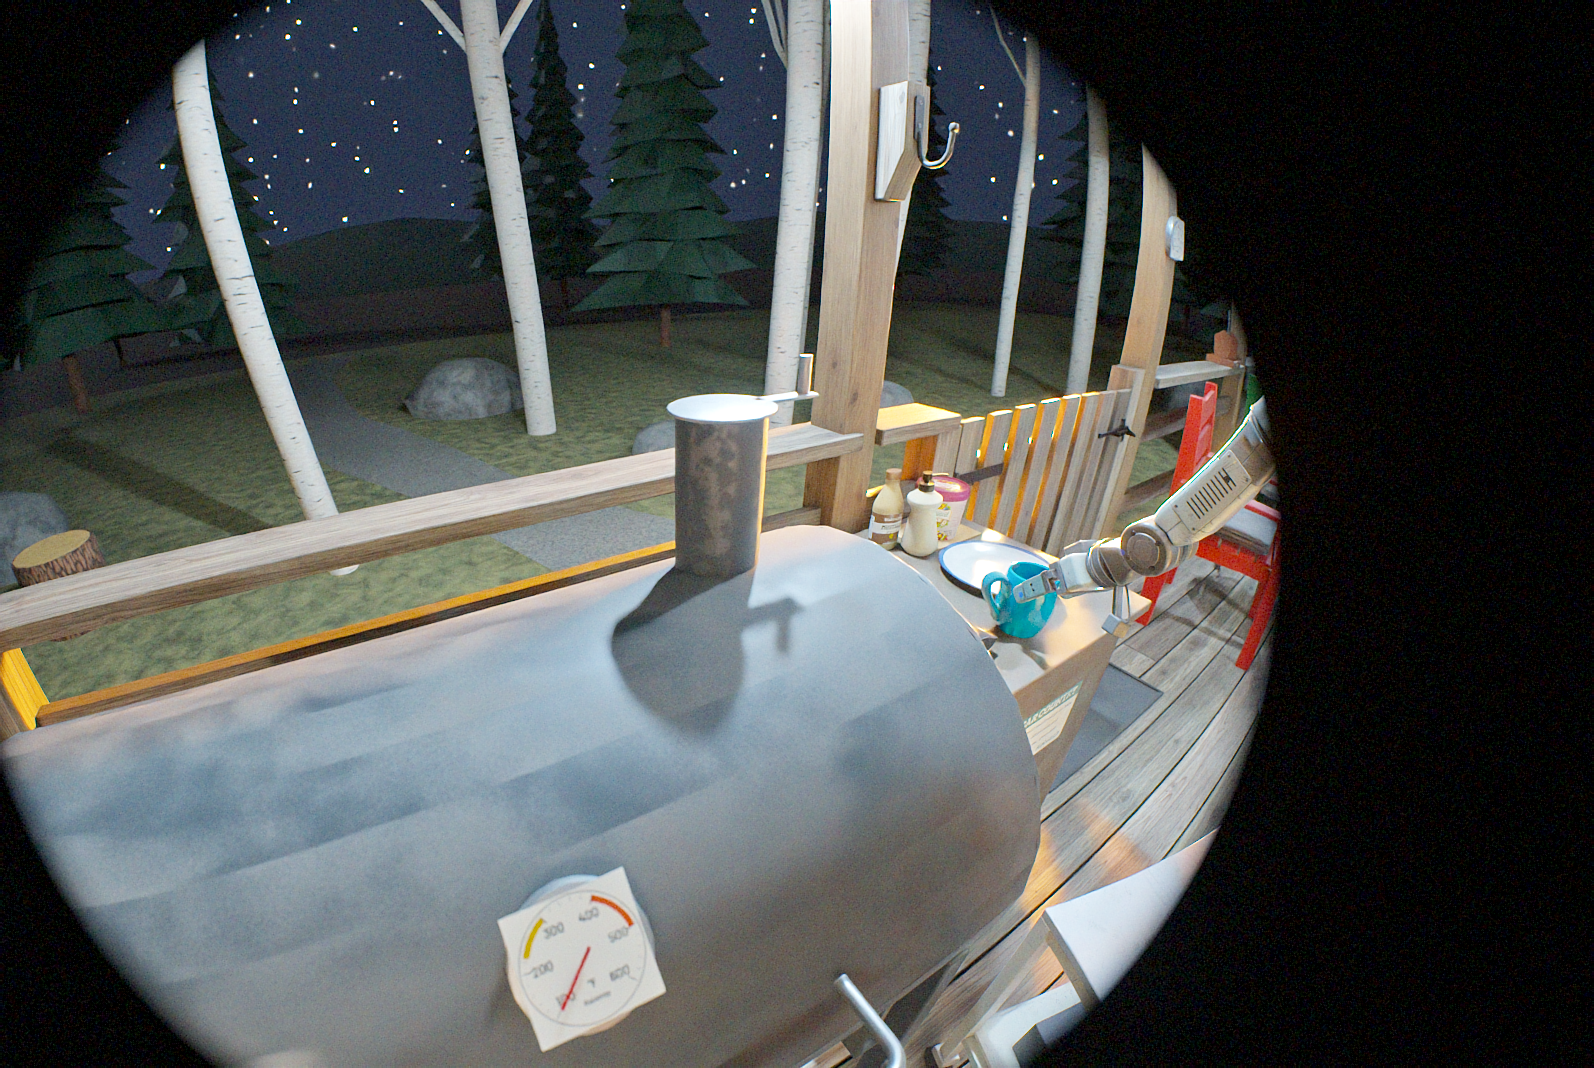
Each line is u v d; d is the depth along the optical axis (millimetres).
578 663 370
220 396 8005
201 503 3858
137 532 3448
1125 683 1773
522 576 2696
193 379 10182
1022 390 5866
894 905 333
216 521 3530
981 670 403
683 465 435
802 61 3139
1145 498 2135
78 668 2136
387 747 312
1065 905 641
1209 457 2026
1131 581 680
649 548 1135
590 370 7739
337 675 370
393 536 827
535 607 446
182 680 816
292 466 2521
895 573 455
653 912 285
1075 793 1429
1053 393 5740
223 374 10338
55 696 1966
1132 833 1274
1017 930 1116
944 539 1200
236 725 324
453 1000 246
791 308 3795
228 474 4435
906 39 865
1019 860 387
